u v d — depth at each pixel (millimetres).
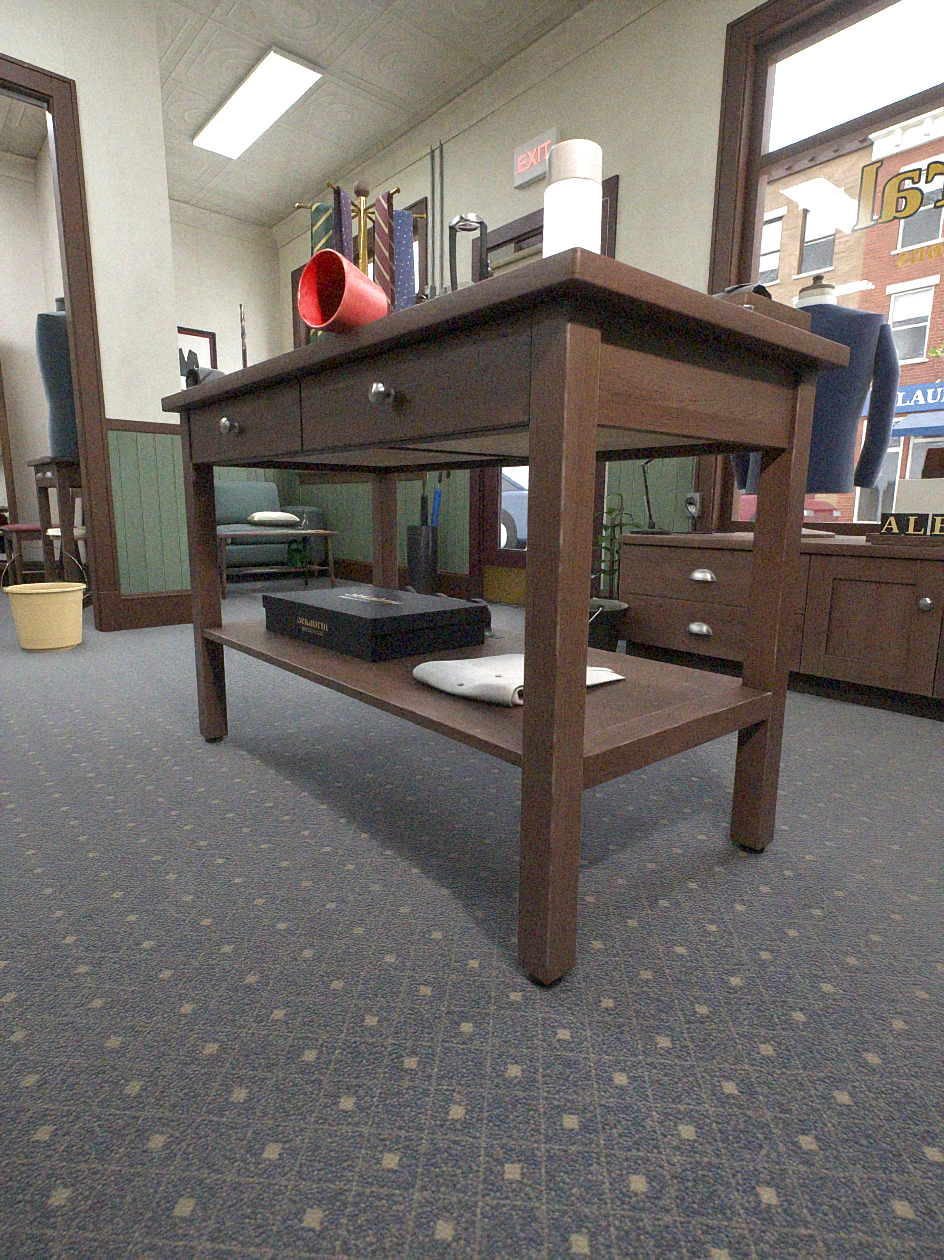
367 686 1155
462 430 871
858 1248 570
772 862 1181
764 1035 795
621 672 1269
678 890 1091
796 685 2287
